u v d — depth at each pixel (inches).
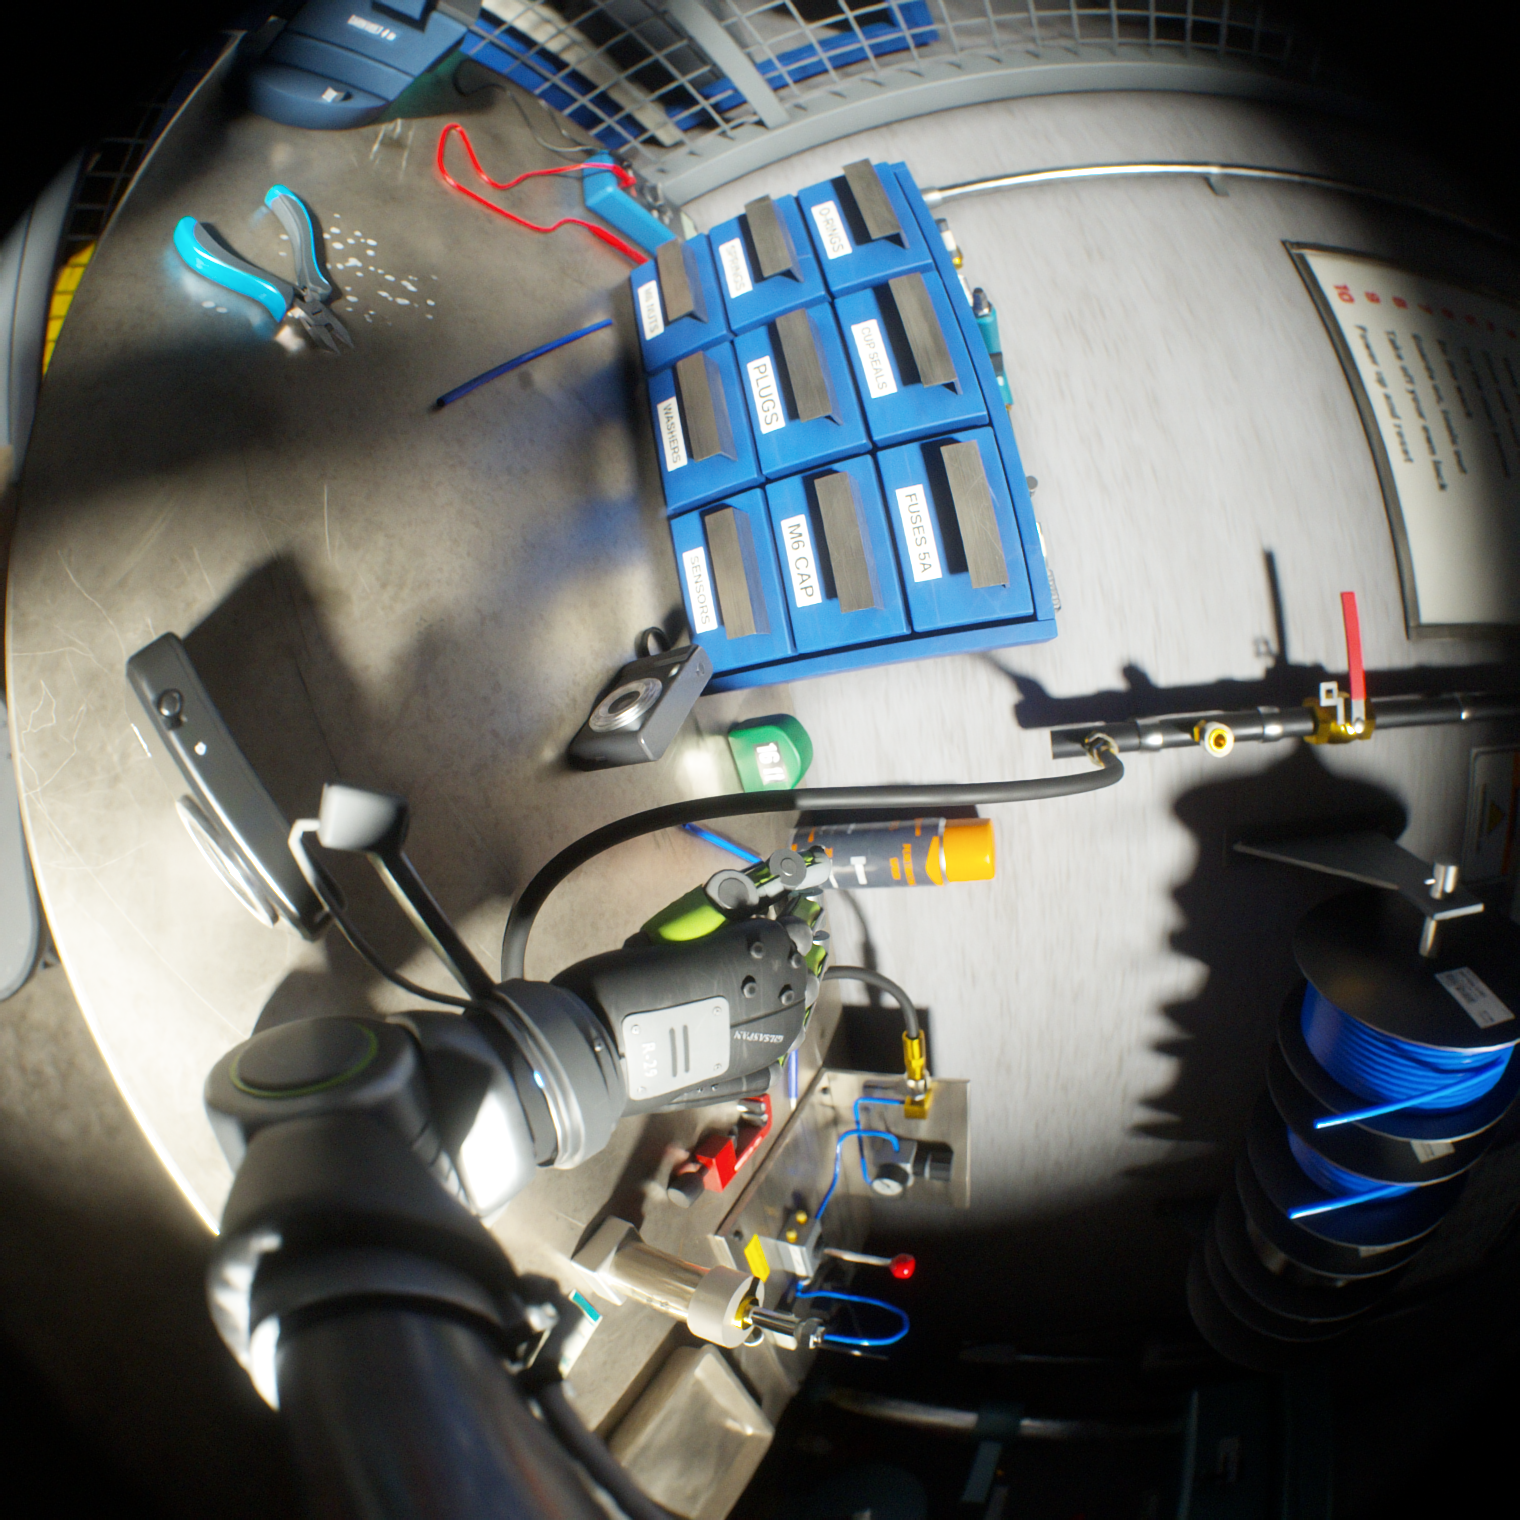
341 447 7.08
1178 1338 17.34
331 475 7.01
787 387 13.02
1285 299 9.82
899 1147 21.85
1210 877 17.91
